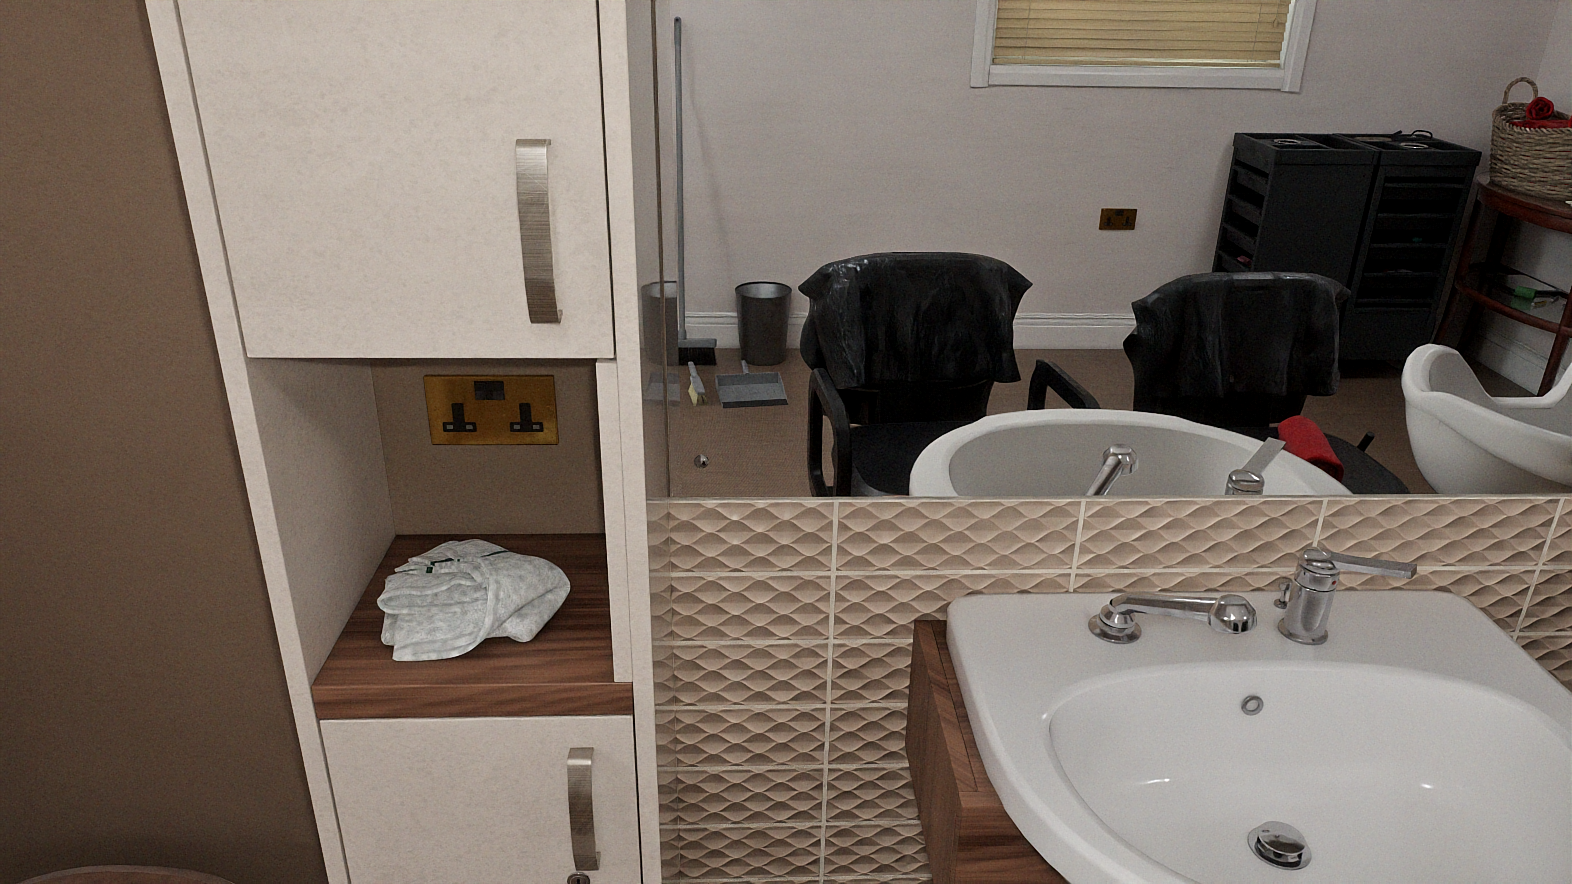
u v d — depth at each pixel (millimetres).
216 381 1257
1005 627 1333
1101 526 1376
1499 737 1234
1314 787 1297
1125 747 1280
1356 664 1279
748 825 1552
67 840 1521
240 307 917
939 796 1245
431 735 1107
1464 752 1261
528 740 1115
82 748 1459
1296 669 1275
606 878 1197
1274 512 1379
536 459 1316
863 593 1400
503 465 1317
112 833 1520
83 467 1293
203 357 1244
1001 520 1366
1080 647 1298
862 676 1454
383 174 878
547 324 935
